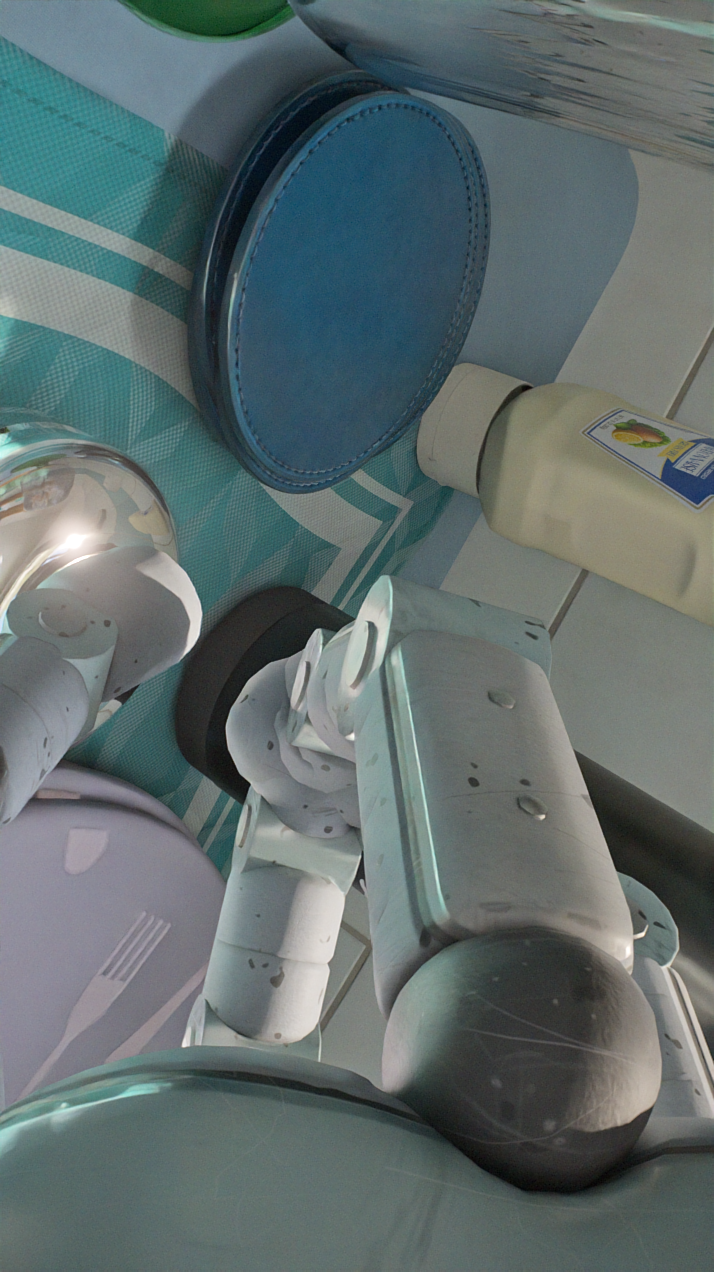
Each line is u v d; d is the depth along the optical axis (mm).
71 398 239
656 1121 63
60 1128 51
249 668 310
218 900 348
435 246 284
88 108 202
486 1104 55
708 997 241
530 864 66
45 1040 306
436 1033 57
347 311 266
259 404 255
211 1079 51
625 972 61
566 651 469
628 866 259
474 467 351
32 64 188
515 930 62
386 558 385
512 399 358
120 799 293
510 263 359
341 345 271
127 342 244
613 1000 58
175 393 265
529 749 77
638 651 455
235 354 240
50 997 297
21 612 126
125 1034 343
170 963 343
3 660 118
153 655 137
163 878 314
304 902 130
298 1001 129
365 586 382
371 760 82
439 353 311
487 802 70
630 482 312
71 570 134
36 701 116
